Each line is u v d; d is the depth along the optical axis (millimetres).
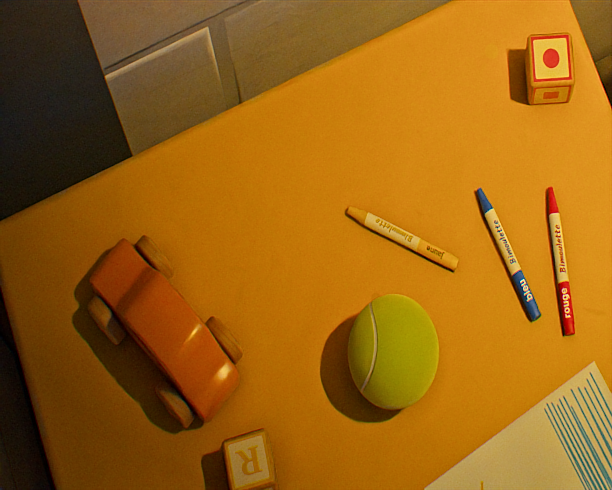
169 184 1258
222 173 1260
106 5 1212
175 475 1190
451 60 1286
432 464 1191
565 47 1251
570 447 1191
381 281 1233
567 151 1263
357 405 1205
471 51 1288
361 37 1457
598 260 1236
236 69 1397
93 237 1245
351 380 1210
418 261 1237
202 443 1197
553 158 1261
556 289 1230
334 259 1239
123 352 1218
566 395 1204
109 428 1201
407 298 1179
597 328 1220
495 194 1253
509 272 1234
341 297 1230
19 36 1177
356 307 1227
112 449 1196
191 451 1195
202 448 1196
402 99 1277
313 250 1241
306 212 1250
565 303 1218
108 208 1252
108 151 1393
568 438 1193
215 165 1262
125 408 1205
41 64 1224
